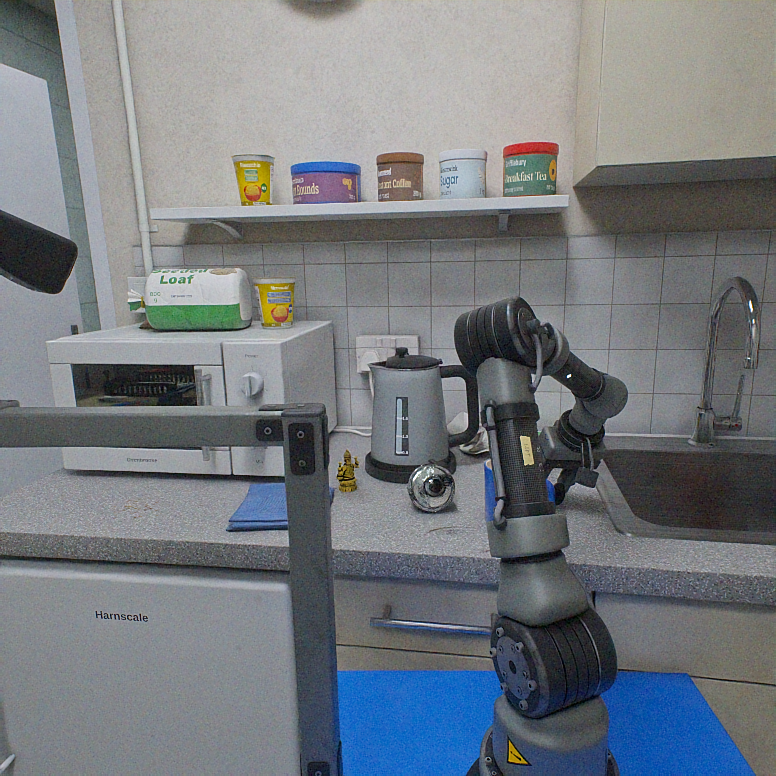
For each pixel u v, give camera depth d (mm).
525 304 613
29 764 1034
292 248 1390
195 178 1400
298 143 1346
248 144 1364
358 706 790
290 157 1355
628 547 846
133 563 959
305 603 501
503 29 1234
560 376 744
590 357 1339
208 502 1032
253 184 1257
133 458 1144
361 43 1281
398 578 896
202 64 1342
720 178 1199
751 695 849
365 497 1038
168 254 1440
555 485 984
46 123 2416
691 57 934
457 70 1263
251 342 1058
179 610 921
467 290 1349
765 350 1281
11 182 2264
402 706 789
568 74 1233
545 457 926
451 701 796
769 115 935
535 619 525
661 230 1270
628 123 966
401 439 1093
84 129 1415
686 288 1278
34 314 2376
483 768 575
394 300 1379
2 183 2227
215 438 476
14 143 2274
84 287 2943
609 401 840
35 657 983
